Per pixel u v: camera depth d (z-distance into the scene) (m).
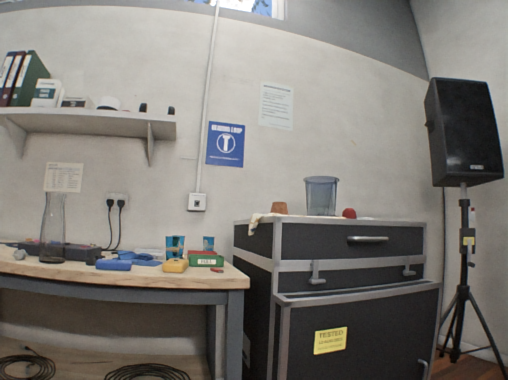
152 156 1.292
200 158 1.347
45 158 1.127
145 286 0.640
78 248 0.736
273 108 1.508
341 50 1.719
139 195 1.255
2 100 0.858
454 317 1.305
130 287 0.662
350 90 1.692
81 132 1.174
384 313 0.656
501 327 1.232
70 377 0.798
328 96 1.631
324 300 0.607
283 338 0.569
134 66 1.304
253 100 1.479
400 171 1.741
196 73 1.401
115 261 0.675
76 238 1.142
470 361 1.309
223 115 1.420
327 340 0.600
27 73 0.914
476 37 1.465
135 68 1.305
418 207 1.761
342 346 0.610
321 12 1.720
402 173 1.745
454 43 1.681
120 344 1.141
